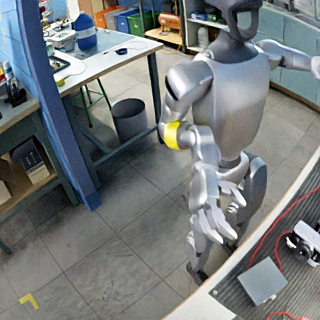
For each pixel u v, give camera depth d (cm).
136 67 304.7
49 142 137.6
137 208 170.9
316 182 69.7
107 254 149.8
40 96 115.9
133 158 201.8
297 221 62.1
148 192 178.9
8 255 149.1
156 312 123.4
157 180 185.3
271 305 47.9
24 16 82.4
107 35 178.3
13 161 162.0
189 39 303.9
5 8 98.7
